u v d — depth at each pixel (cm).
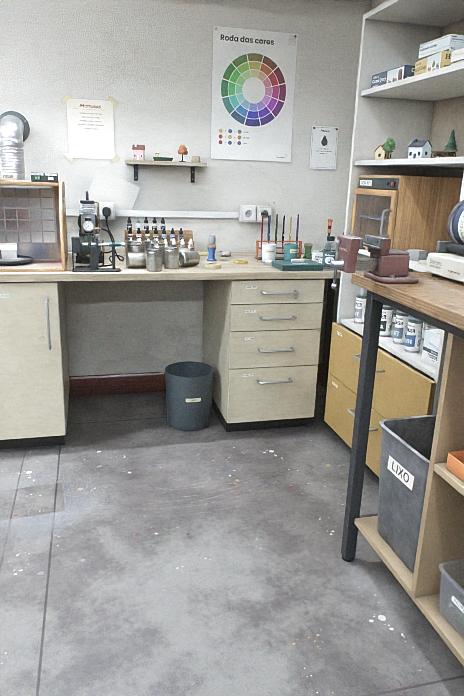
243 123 284.3
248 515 201.4
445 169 227.2
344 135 298.8
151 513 200.6
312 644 146.7
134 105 270.3
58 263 236.6
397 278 143.4
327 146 297.8
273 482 223.8
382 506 162.3
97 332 296.7
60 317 234.4
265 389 258.1
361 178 231.0
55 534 187.2
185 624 151.7
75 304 289.9
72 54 258.0
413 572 149.7
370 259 144.6
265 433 266.3
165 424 272.1
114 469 229.4
